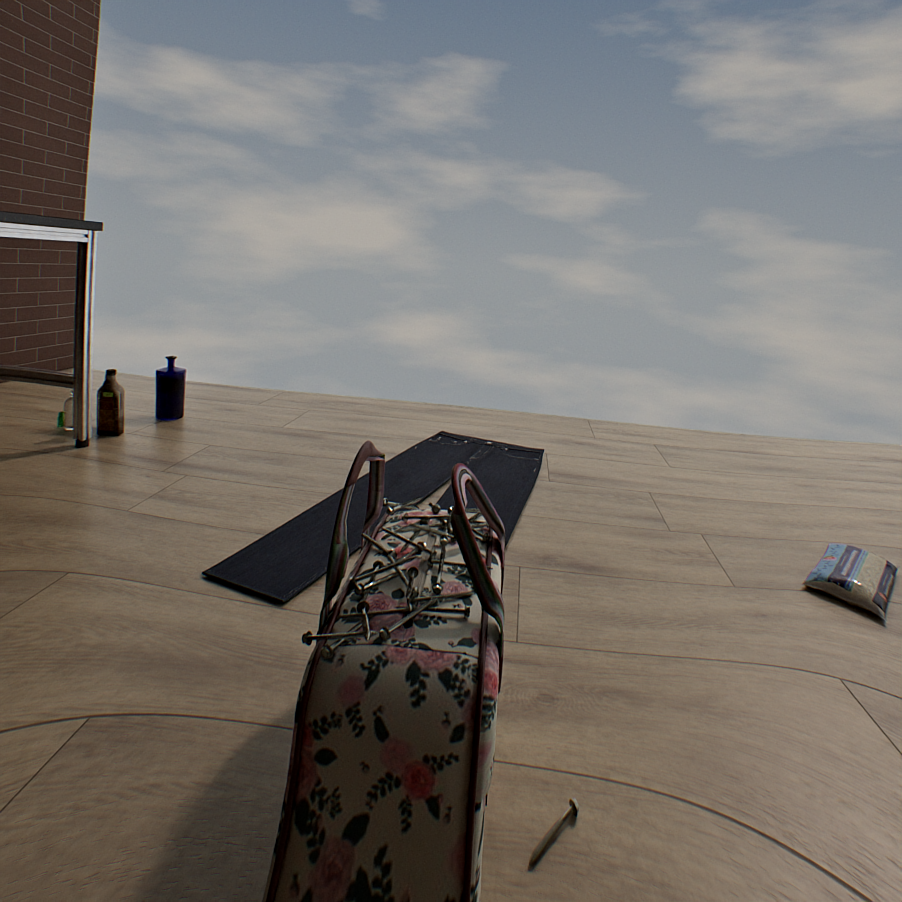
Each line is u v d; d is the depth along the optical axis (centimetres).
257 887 56.5
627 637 94.5
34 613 89.6
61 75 238.1
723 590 110.9
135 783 64.7
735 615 101.9
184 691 74.6
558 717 75.0
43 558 103.5
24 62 221.5
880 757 76.6
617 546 128.3
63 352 252.2
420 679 46.7
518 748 69.3
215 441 178.8
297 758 44.6
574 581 112.2
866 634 98.4
